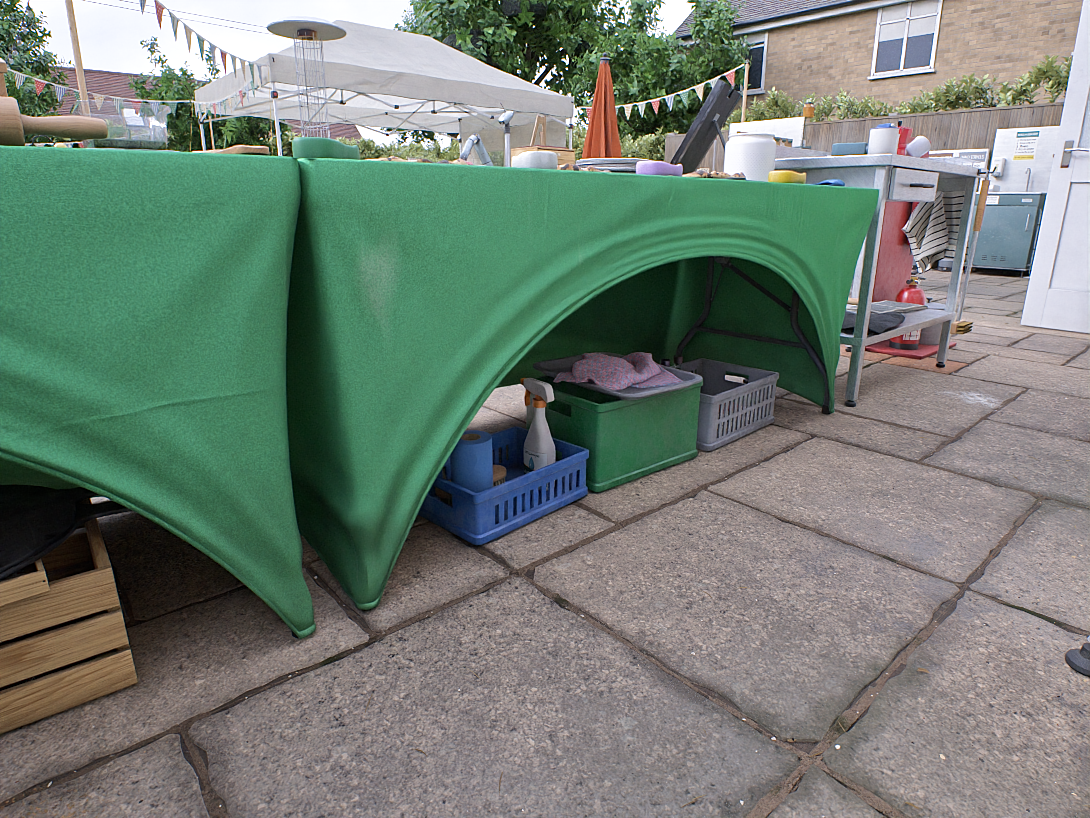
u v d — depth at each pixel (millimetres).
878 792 775
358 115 10720
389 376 1034
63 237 699
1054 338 3572
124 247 741
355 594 1116
